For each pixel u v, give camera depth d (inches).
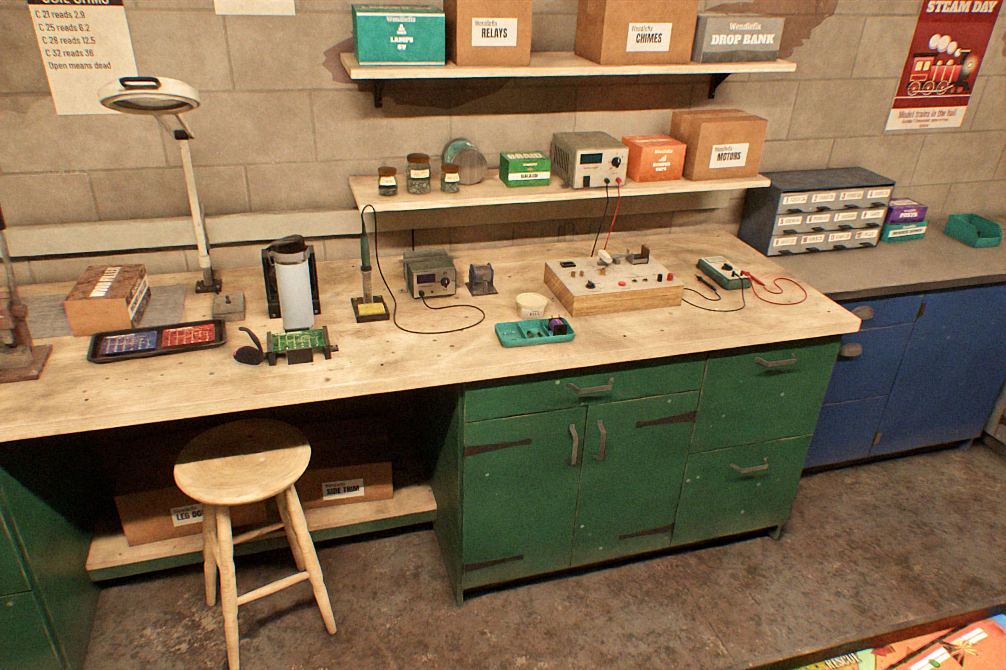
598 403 79.97
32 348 69.47
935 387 109.67
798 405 88.99
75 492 84.98
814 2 94.09
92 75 75.29
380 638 85.68
